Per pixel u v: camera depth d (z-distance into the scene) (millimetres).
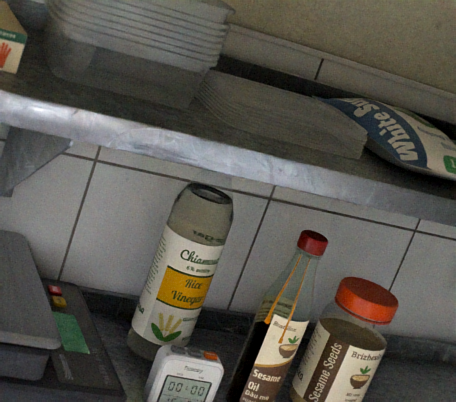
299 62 1218
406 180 1011
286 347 1098
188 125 899
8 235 1125
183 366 1043
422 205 995
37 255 1197
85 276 1233
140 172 1202
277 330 1090
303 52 1214
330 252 1353
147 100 935
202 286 1153
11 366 930
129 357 1166
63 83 883
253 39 1183
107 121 837
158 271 1148
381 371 1387
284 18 1188
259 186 1270
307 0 1189
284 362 1107
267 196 1280
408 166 1026
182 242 1126
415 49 1272
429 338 1490
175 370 1042
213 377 1058
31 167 987
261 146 923
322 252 1082
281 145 956
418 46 1272
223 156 891
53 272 1215
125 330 1230
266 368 1103
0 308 951
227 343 1300
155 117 884
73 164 1166
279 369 1108
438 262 1433
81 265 1225
